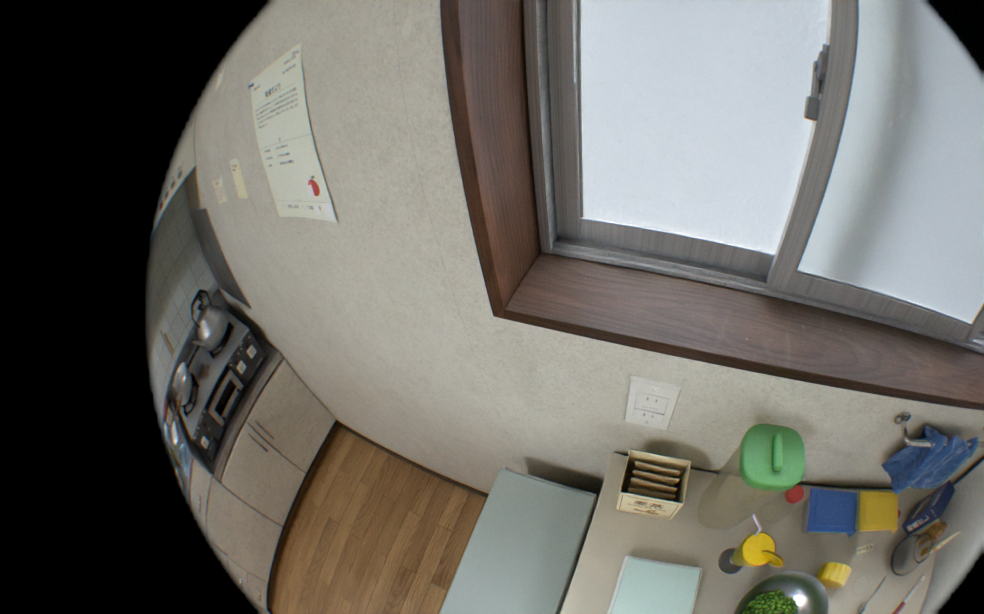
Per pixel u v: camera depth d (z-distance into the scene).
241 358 0.919
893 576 0.409
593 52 0.354
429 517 1.301
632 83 0.371
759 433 0.434
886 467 0.477
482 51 0.275
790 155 0.374
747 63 0.315
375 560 1.112
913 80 0.220
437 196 0.380
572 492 0.743
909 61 0.205
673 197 0.463
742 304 0.476
